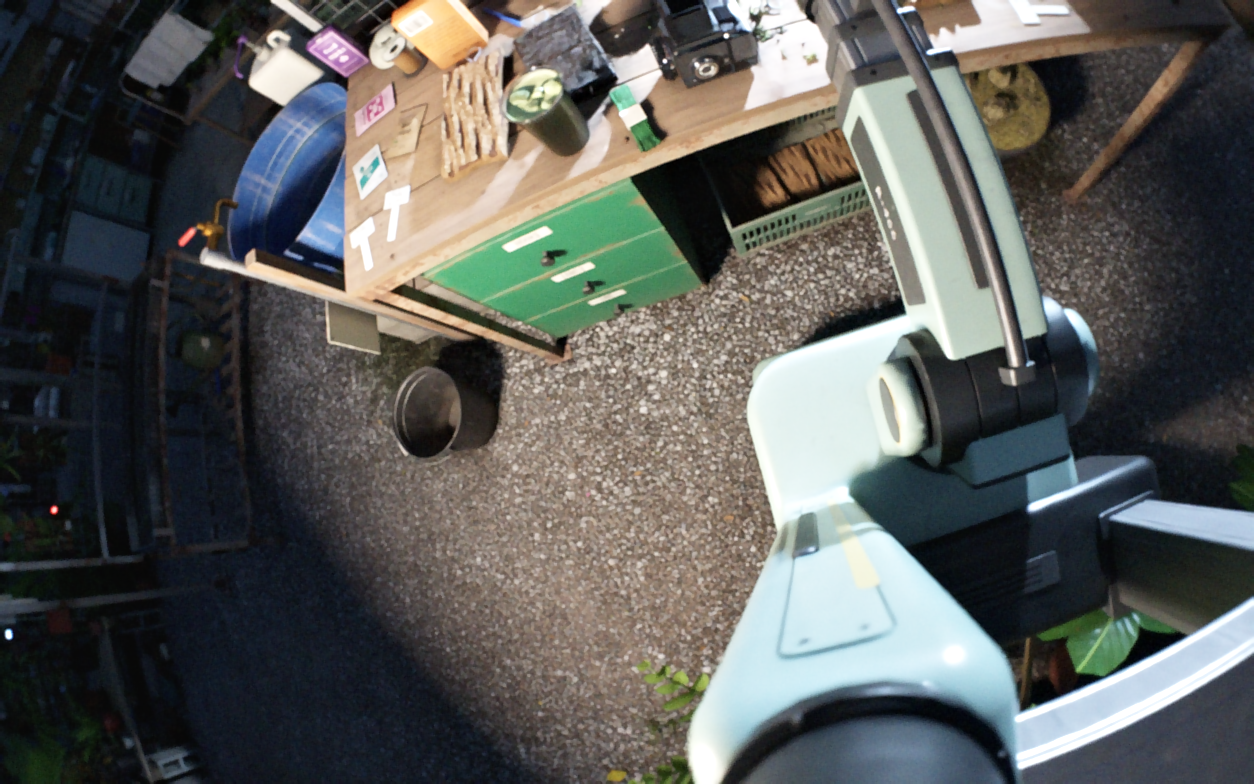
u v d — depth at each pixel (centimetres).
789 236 142.4
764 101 64.4
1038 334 30.8
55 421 147.2
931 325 35.1
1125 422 105.9
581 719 154.6
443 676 174.5
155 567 270.9
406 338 183.3
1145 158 103.5
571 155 73.9
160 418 165.0
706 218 154.9
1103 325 110.1
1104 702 15.5
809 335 141.8
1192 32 39.6
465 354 181.3
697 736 10.6
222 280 254.5
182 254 186.7
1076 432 111.9
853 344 52.6
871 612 12.5
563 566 161.4
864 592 14.6
